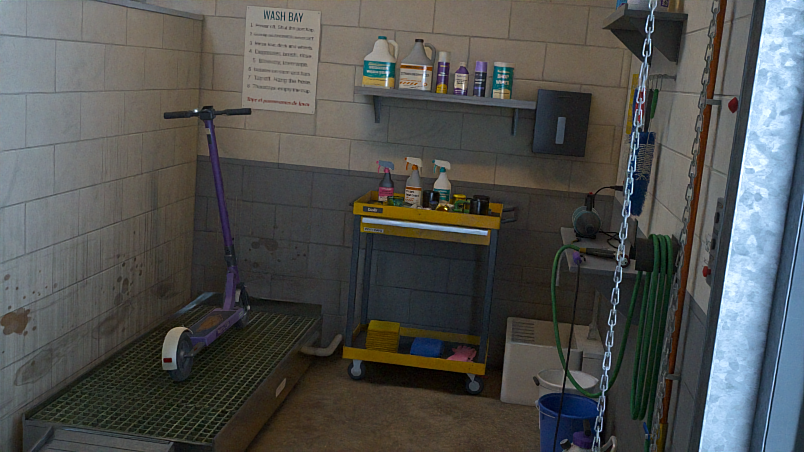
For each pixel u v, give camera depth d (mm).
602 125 4681
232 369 3990
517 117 4729
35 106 3294
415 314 4985
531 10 4634
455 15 4690
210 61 4906
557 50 4649
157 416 3440
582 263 3370
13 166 3191
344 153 4890
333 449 3759
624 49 4604
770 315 1748
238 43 4869
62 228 3587
